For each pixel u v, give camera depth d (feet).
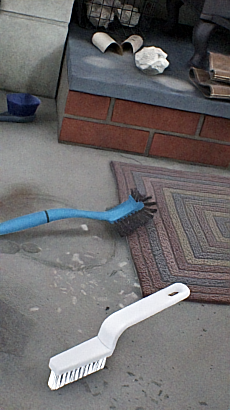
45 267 2.897
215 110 4.154
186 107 4.119
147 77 4.253
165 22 6.297
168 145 4.320
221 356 2.609
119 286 2.899
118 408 2.215
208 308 2.903
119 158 4.239
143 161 4.289
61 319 2.589
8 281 2.736
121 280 2.946
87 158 4.117
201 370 2.501
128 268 3.053
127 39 4.826
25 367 2.291
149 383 2.367
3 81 4.868
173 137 4.290
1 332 2.427
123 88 3.997
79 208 3.481
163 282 2.976
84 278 2.891
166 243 3.315
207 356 2.589
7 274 2.780
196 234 3.482
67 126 4.158
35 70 4.849
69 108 4.088
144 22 6.032
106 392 2.273
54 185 3.661
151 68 4.213
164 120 4.213
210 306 2.922
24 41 4.712
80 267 2.964
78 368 2.216
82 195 3.630
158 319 2.741
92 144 4.253
